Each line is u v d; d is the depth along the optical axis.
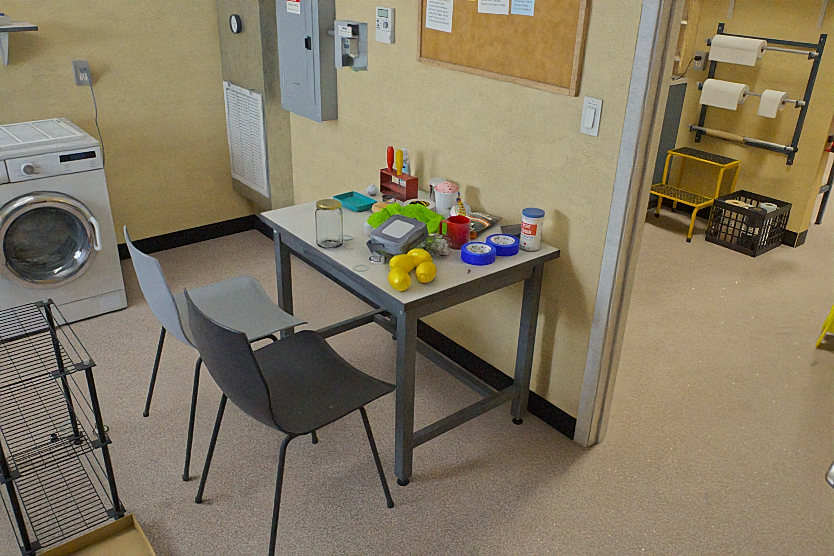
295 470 2.448
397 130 3.005
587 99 2.181
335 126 3.390
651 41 1.969
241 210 4.344
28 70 3.357
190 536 2.169
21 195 2.980
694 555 2.148
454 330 3.048
